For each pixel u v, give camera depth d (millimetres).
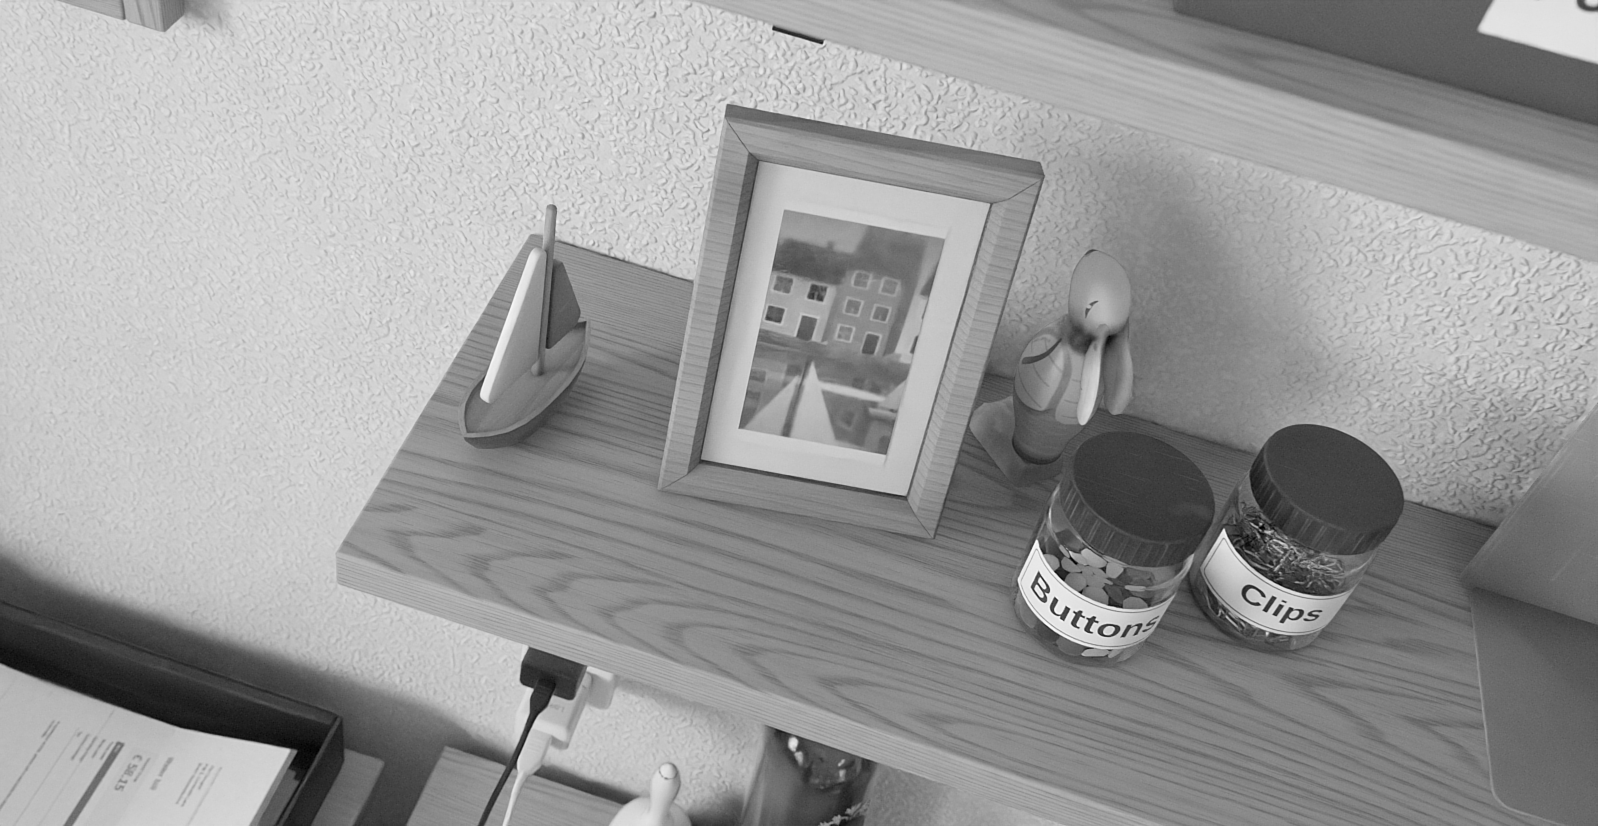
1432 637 696
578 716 985
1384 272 678
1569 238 389
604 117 737
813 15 405
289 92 781
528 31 716
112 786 1082
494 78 740
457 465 676
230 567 1091
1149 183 680
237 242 866
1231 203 676
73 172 864
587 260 788
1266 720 648
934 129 692
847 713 617
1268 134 393
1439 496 754
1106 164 680
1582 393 692
